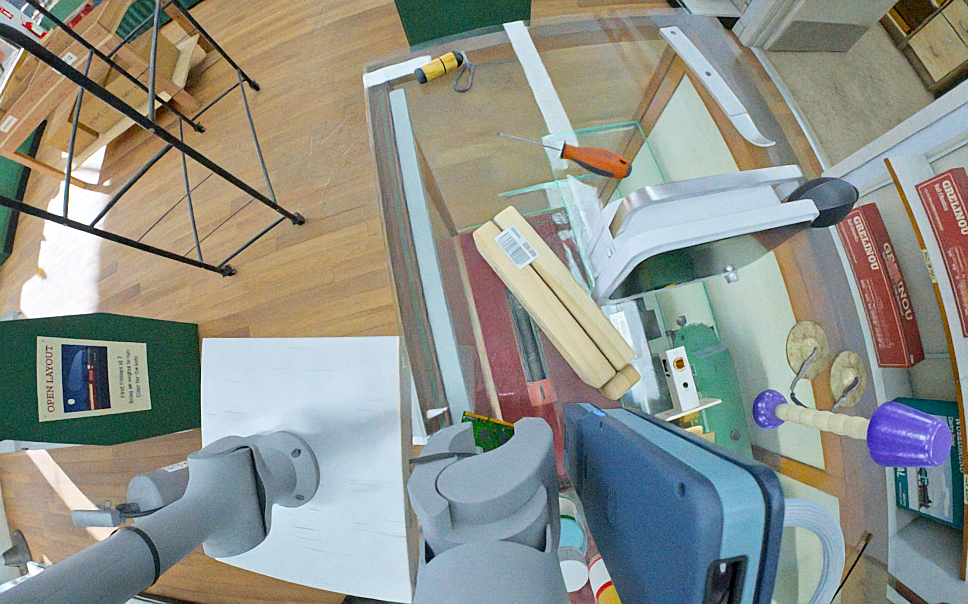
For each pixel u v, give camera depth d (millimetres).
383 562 329
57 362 653
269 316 1321
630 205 174
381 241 1334
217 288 1368
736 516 65
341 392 365
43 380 594
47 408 587
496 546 104
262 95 1554
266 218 1403
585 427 197
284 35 1643
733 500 67
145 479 644
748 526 64
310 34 1615
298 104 1509
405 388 389
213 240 1415
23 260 1641
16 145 1020
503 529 118
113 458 1274
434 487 136
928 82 1266
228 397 374
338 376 368
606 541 137
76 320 747
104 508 521
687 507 72
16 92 926
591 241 254
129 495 619
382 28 1563
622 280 209
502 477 139
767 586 60
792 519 229
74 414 673
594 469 170
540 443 169
